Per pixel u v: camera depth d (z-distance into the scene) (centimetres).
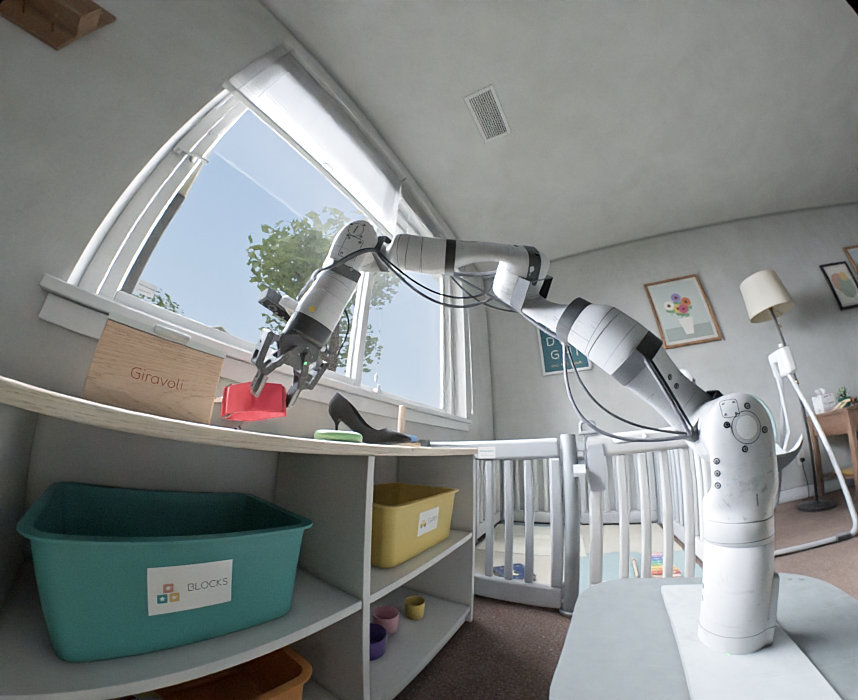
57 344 26.2
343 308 44.8
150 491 31.9
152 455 36.1
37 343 22.9
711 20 42.3
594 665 19.4
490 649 52.1
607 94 100.0
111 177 33.0
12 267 18.3
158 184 48.4
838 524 39.9
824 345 92.8
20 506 14.0
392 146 147.3
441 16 76.5
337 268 41.3
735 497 18.8
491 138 138.9
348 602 34.7
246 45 58.8
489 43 87.2
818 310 98.6
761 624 11.2
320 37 82.7
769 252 129.9
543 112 118.8
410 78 106.9
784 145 76.9
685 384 30.0
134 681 8.9
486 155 151.2
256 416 41.5
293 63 75.5
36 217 20.9
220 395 54.4
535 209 190.5
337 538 42.5
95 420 14.1
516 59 93.2
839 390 75.9
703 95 79.3
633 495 155.1
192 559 20.5
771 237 129.3
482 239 227.9
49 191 22.2
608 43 74.6
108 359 21.3
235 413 36.9
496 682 39.6
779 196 111.8
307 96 82.4
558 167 152.7
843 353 80.9
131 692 8.0
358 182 107.2
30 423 17.7
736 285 145.5
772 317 115.2
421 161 158.0
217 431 23.8
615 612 29.1
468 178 169.5
